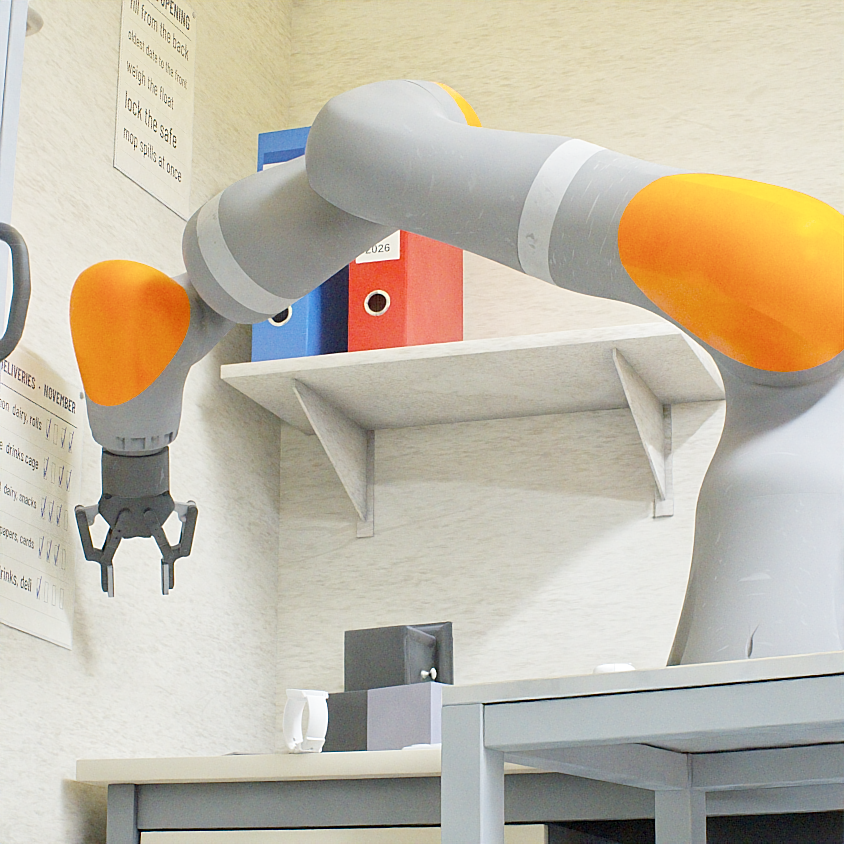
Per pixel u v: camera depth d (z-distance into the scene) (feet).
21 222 7.550
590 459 9.263
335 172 6.361
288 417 9.418
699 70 9.558
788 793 6.731
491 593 9.255
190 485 8.775
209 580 8.878
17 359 7.432
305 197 6.816
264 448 9.573
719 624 5.572
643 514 9.122
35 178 7.676
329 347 9.025
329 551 9.552
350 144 6.321
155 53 8.746
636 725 5.202
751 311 5.698
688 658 5.614
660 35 9.665
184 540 7.598
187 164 8.979
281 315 9.072
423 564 9.391
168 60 8.867
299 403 9.198
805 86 9.372
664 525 9.080
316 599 9.514
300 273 6.858
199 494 8.854
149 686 8.245
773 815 8.415
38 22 7.249
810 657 5.002
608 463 9.231
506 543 9.291
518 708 5.382
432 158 6.264
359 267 8.757
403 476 9.527
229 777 7.264
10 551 7.274
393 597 9.398
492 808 5.410
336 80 10.159
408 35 10.093
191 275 6.952
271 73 10.015
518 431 9.404
